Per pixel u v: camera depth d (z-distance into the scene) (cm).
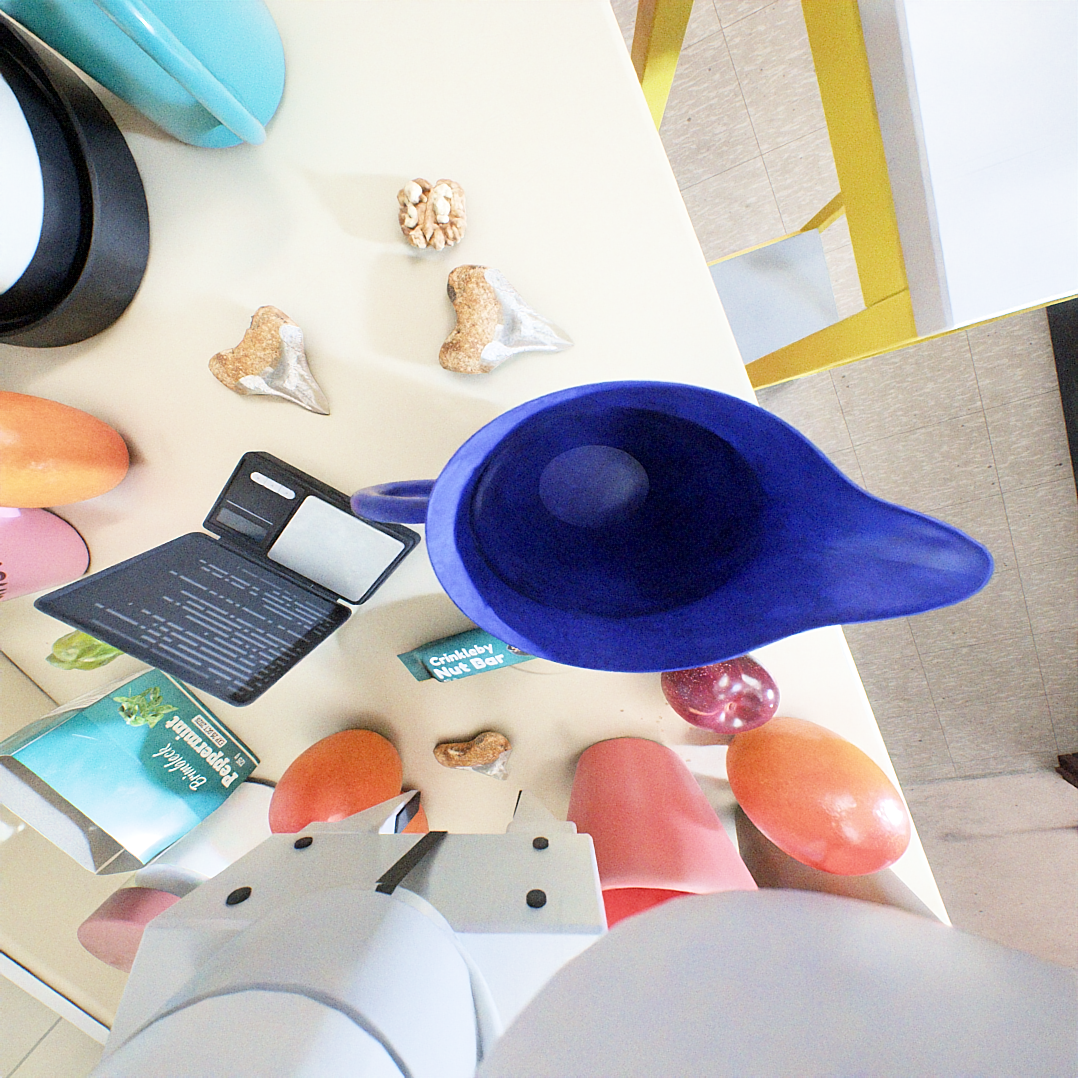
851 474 101.4
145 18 10.3
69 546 24.3
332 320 19.0
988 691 117.2
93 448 19.2
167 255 18.9
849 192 16.9
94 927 22.1
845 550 8.9
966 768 127.1
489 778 28.3
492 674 25.1
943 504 101.2
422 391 19.6
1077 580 103.6
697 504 16.4
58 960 25.9
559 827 15.2
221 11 13.0
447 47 15.1
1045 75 12.6
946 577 7.7
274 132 16.7
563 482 20.0
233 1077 5.3
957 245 14.3
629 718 24.9
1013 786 127.4
